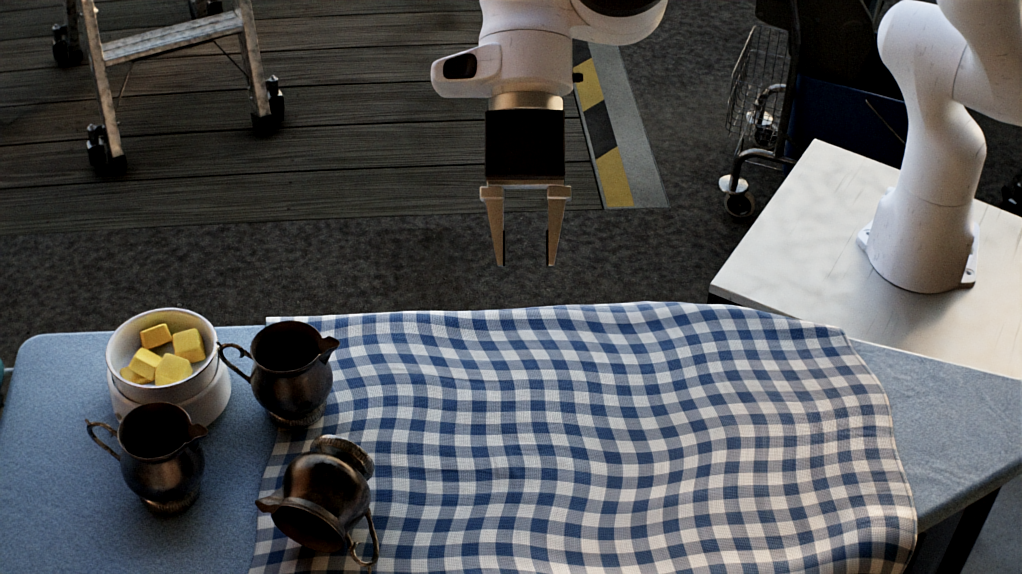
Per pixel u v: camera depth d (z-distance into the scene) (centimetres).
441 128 318.2
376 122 319.4
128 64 339.6
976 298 168.0
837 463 119.0
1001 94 144.7
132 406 114.7
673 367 128.3
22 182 296.3
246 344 128.3
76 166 301.8
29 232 281.2
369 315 132.1
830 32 261.4
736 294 166.5
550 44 112.5
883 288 168.7
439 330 130.6
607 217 292.7
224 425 119.7
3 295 264.0
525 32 111.9
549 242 114.4
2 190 293.5
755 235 176.1
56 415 119.3
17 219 284.9
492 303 268.6
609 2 105.7
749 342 131.5
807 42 265.0
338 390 123.9
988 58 141.5
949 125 155.3
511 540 110.9
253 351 116.1
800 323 133.5
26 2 369.9
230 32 297.6
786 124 274.4
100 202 290.7
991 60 141.6
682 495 115.4
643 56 350.0
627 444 120.1
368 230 285.6
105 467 114.7
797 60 263.3
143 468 106.4
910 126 158.5
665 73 343.4
